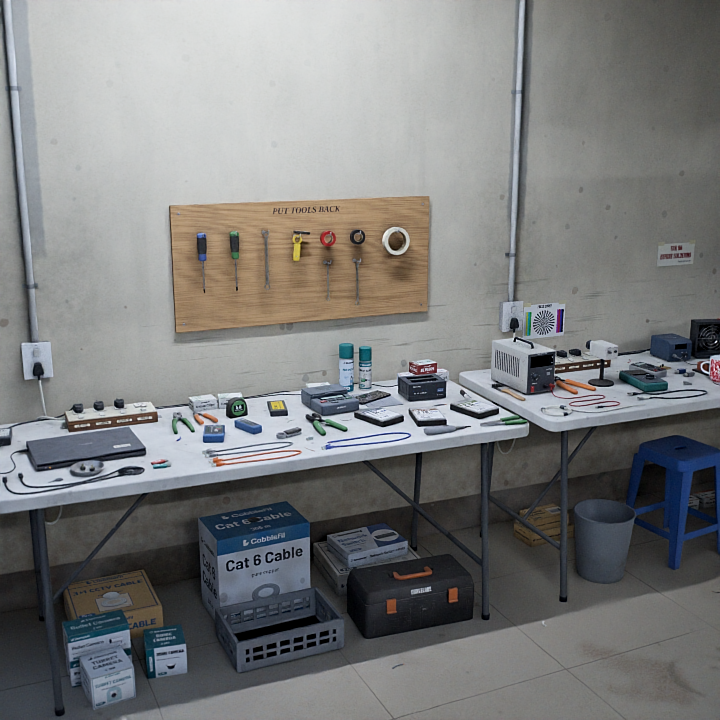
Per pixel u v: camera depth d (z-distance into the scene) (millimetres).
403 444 3038
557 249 3980
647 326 4264
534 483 4227
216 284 3430
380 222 3620
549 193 3901
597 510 3781
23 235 3130
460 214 3765
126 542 3550
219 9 3223
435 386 3488
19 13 2989
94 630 2975
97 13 3078
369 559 3630
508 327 3930
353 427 3191
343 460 2967
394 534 3748
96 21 3083
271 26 3305
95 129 3162
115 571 3561
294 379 3657
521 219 3878
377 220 3613
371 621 3250
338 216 3548
